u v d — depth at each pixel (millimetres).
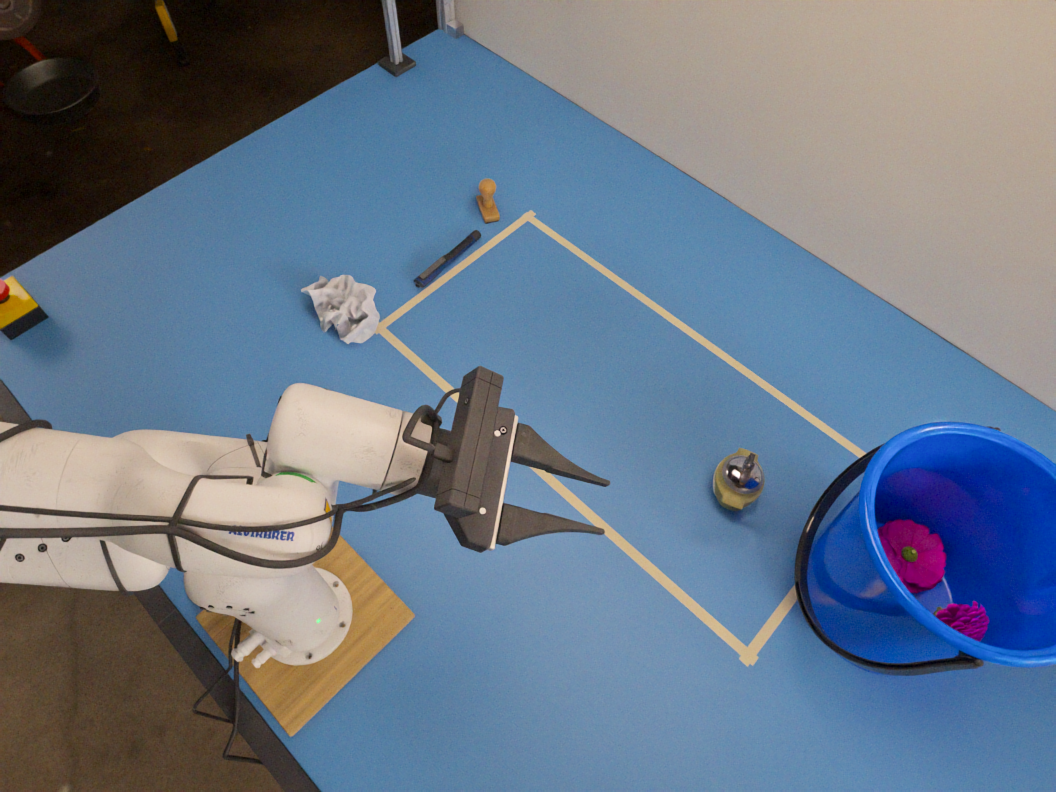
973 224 1038
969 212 1031
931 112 980
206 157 2358
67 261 1227
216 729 1483
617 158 1402
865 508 751
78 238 1254
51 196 2248
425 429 616
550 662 914
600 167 1387
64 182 2281
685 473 1057
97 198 2249
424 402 1105
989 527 885
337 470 598
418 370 1135
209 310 1182
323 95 1473
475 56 1556
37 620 1583
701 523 1017
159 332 1157
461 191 1342
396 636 925
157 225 1275
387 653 913
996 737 882
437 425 621
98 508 546
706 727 880
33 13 2159
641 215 1324
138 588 657
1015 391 1150
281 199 1317
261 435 1067
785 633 942
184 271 1223
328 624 878
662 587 968
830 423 1108
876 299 1239
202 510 524
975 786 853
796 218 1264
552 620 941
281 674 886
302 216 1297
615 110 1413
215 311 1182
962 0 867
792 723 885
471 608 946
